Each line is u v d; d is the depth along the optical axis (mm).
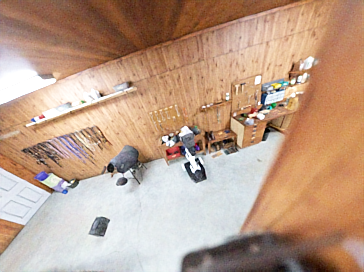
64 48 894
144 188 2801
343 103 259
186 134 2026
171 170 3055
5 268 2046
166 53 2003
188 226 1898
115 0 567
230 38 1975
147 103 2507
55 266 1882
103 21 718
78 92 2185
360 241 293
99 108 2429
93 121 2586
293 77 2544
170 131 3026
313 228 426
